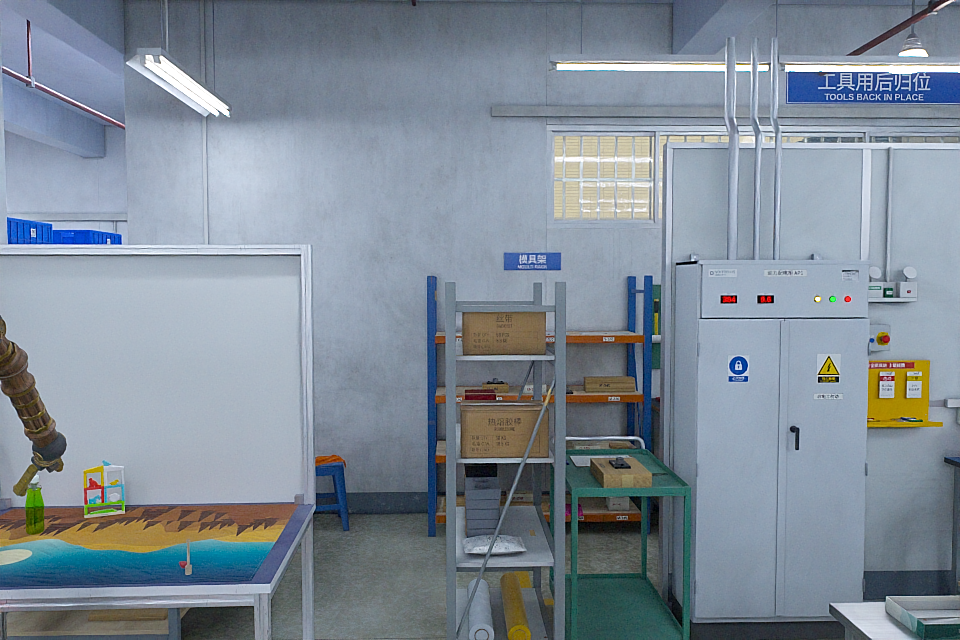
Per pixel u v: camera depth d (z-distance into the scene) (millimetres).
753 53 3657
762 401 3428
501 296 5436
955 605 2021
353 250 5393
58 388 3001
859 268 3409
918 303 3794
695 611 3469
